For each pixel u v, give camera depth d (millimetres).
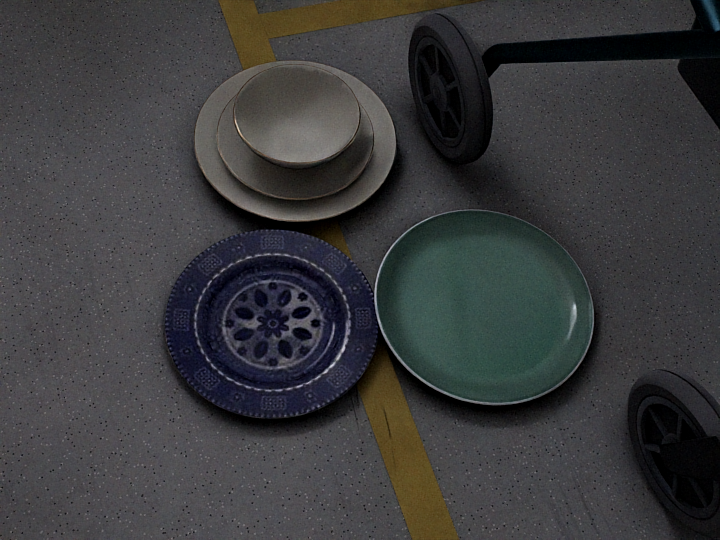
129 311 1179
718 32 784
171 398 1128
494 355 1178
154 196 1263
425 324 1190
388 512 1083
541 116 1381
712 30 790
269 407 1110
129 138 1305
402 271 1222
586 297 1213
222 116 1294
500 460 1123
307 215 1240
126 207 1251
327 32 1427
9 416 1102
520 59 1103
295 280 1210
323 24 1433
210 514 1066
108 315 1174
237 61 1386
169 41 1394
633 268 1267
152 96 1343
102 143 1297
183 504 1069
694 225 1309
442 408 1149
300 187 1264
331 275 1205
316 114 1308
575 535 1087
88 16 1405
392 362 1173
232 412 1126
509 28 1460
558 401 1166
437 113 1298
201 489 1079
